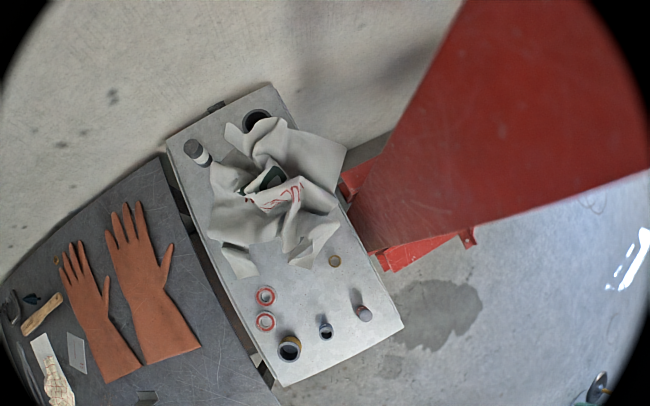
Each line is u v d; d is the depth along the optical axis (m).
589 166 0.085
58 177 0.482
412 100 0.204
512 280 1.389
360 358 1.334
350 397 1.301
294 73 0.666
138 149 0.604
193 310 0.575
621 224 1.439
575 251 1.411
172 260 0.591
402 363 1.328
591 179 0.087
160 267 0.580
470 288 1.385
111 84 0.389
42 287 0.570
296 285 0.547
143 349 0.543
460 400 1.288
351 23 0.570
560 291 1.374
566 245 1.417
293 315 0.539
